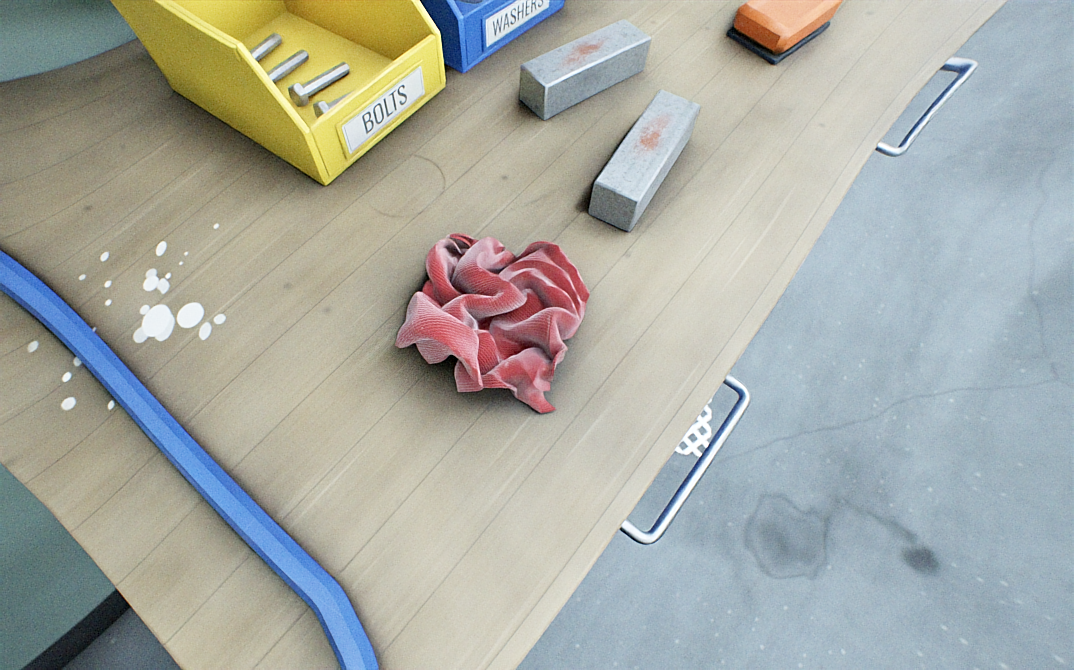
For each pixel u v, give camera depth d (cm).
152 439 33.7
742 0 55.8
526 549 31.8
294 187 44.1
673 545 117.3
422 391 36.2
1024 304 143.1
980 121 172.9
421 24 44.1
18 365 37.2
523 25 51.7
